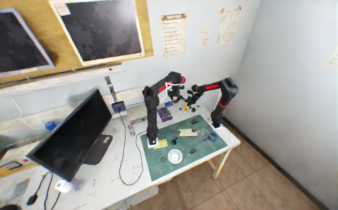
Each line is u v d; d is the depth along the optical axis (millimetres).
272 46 1089
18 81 747
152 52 957
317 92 906
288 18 939
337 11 730
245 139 1685
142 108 1139
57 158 577
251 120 1519
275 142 1313
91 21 607
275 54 1085
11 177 781
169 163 774
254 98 1396
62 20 574
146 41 894
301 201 1140
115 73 958
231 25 1103
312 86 922
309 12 833
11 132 915
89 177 745
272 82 1173
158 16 848
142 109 1133
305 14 852
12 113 847
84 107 735
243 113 1604
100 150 875
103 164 804
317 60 861
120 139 954
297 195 1177
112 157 838
